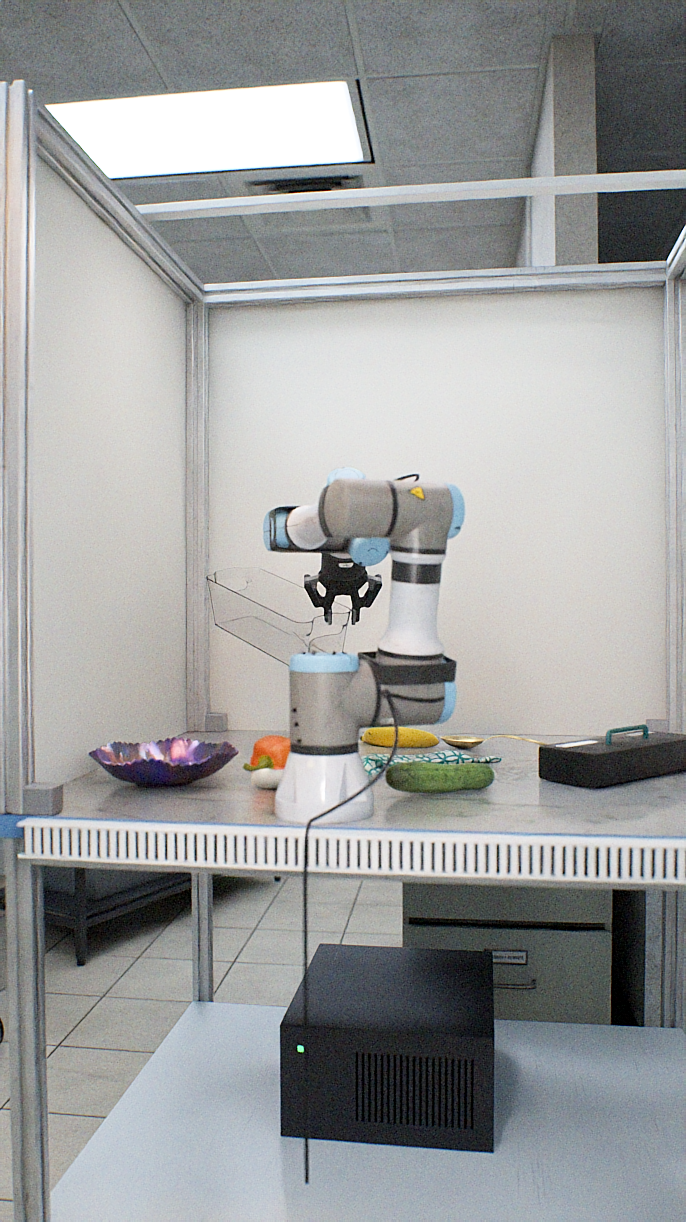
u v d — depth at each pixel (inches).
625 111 121.40
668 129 125.96
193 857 45.00
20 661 47.57
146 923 125.60
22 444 47.76
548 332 76.34
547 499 76.42
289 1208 51.22
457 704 77.60
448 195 61.81
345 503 45.40
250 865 44.52
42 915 49.13
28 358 48.43
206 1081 65.47
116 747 58.50
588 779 53.95
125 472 65.92
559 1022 81.32
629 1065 67.33
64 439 56.21
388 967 67.76
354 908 131.90
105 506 62.40
